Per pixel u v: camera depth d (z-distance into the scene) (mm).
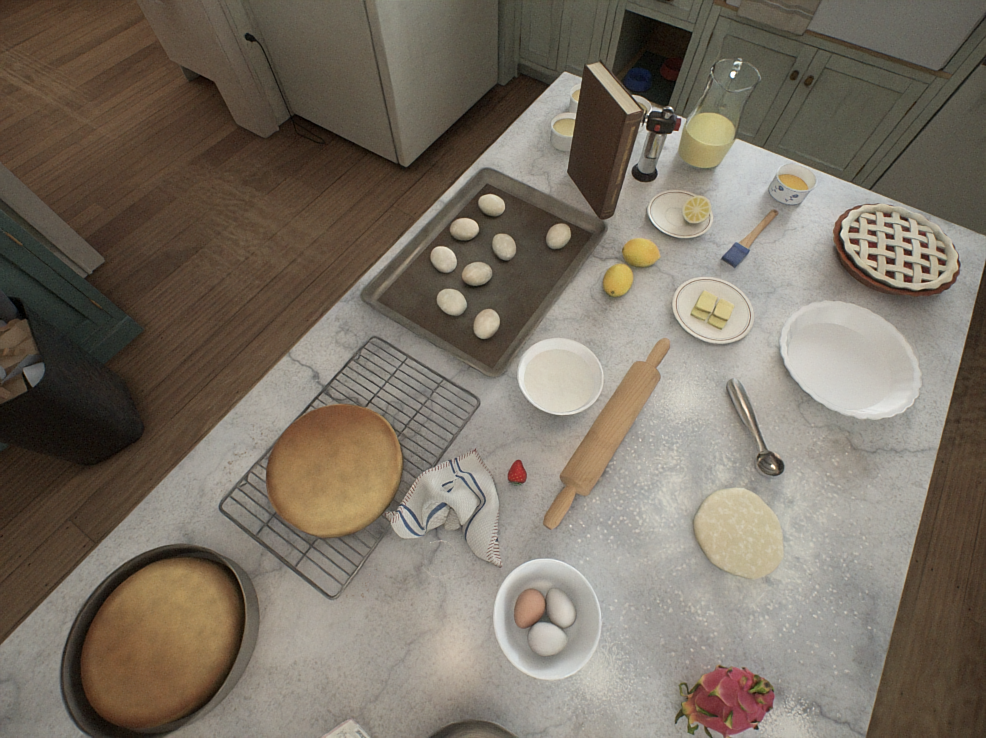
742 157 1200
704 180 1163
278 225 2300
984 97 1765
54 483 1738
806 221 1105
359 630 726
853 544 786
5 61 2870
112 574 713
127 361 1964
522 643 708
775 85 2121
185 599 701
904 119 1952
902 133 1990
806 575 765
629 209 1119
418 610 739
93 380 1639
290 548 778
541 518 802
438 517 776
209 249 2231
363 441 794
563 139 1175
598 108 952
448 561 771
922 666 1497
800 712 683
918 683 1477
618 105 888
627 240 1076
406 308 988
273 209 2346
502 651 715
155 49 2934
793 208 1123
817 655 715
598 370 868
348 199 2379
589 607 705
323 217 2325
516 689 694
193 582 712
